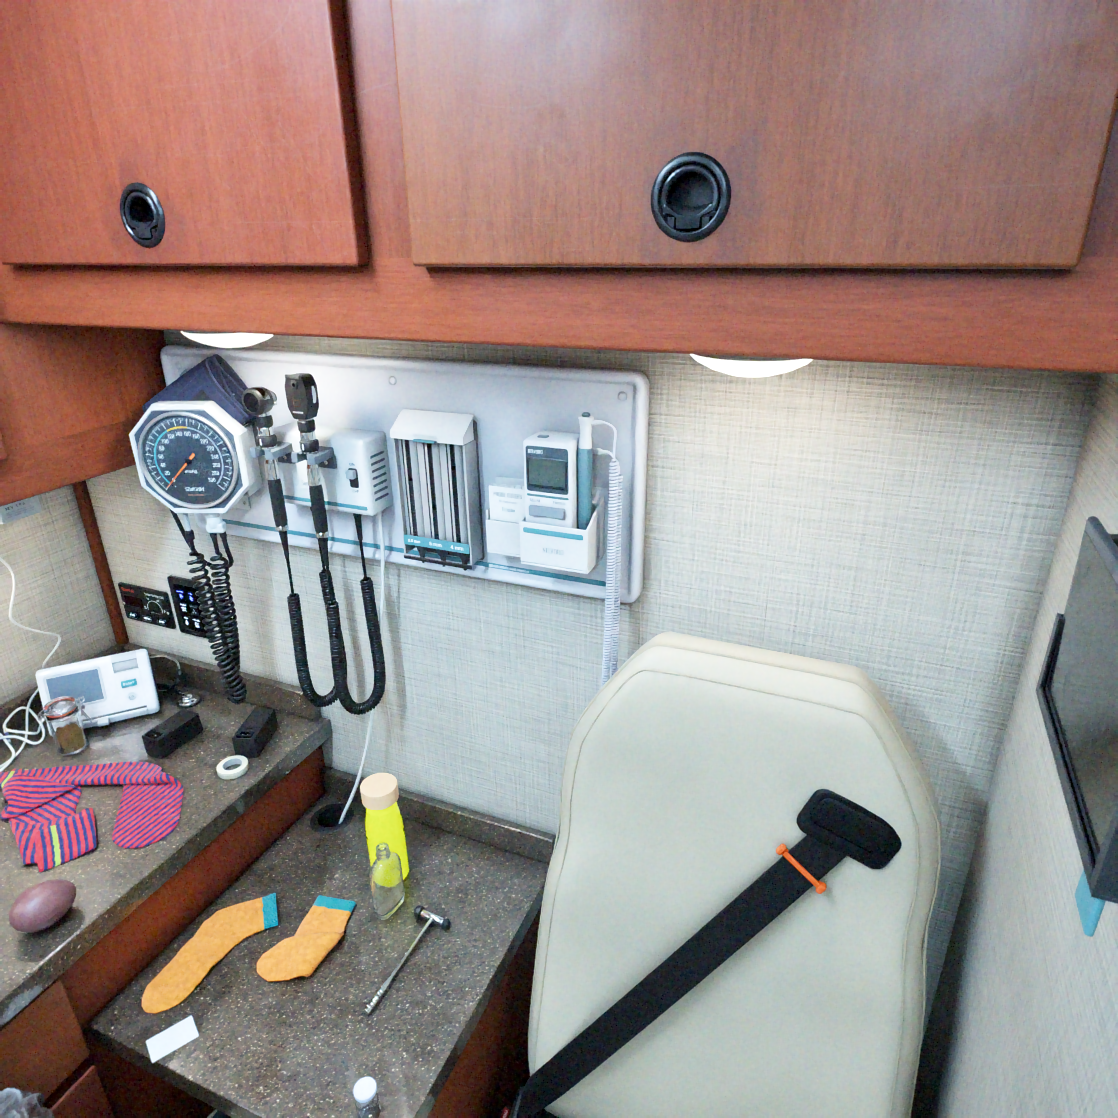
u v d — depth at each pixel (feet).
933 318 1.932
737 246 1.988
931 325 1.940
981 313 1.888
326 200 2.409
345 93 2.285
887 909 2.961
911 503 2.936
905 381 2.786
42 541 4.713
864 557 3.085
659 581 3.496
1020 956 2.434
